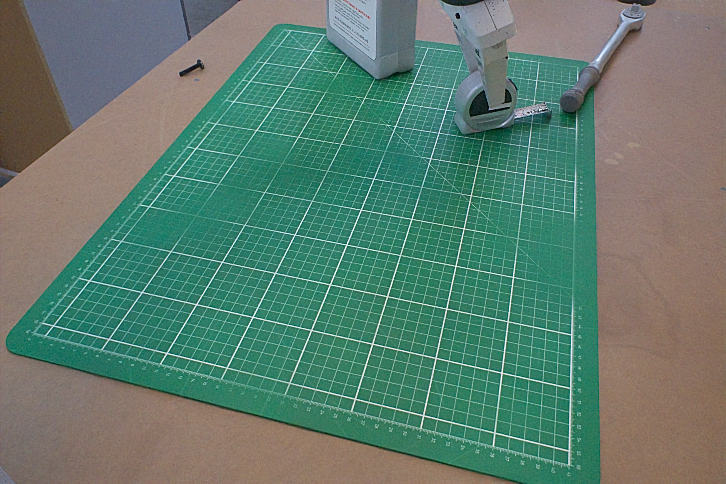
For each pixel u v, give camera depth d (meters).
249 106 0.712
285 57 0.801
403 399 0.430
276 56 0.803
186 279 0.512
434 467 0.397
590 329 0.476
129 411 0.426
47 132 1.569
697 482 0.391
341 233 0.555
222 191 0.598
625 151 0.656
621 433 0.416
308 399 0.430
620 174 0.626
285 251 0.537
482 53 0.572
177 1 1.719
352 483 0.389
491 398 0.431
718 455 0.404
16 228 0.562
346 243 0.545
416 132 0.675
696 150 0.658
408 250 0.539
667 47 0.835
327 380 0.441
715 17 0.907
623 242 0.553
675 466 0.399
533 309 0.491
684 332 0.479
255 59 0.796
